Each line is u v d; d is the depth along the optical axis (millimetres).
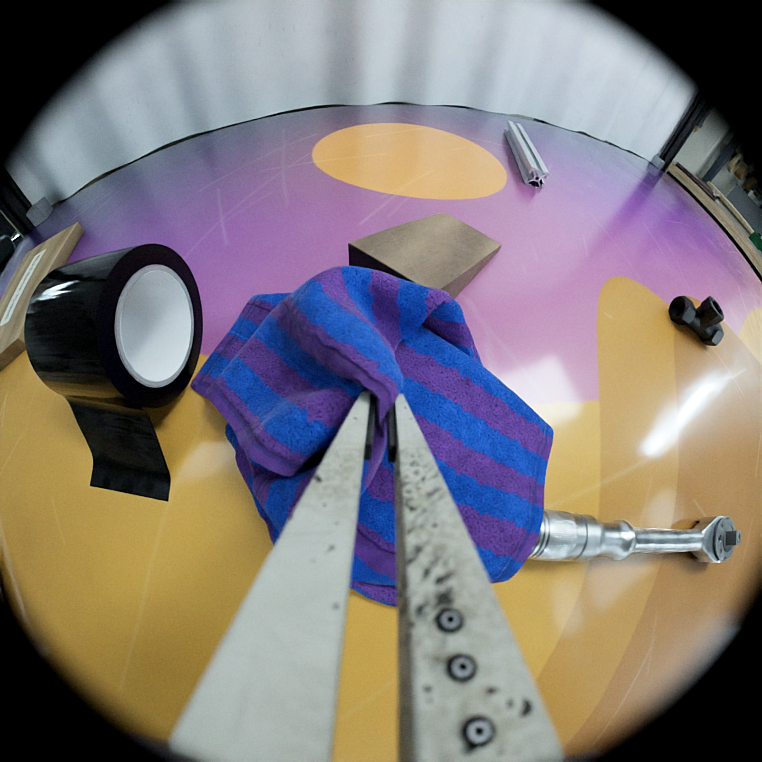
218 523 126
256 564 119
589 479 144
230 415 128
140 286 130
